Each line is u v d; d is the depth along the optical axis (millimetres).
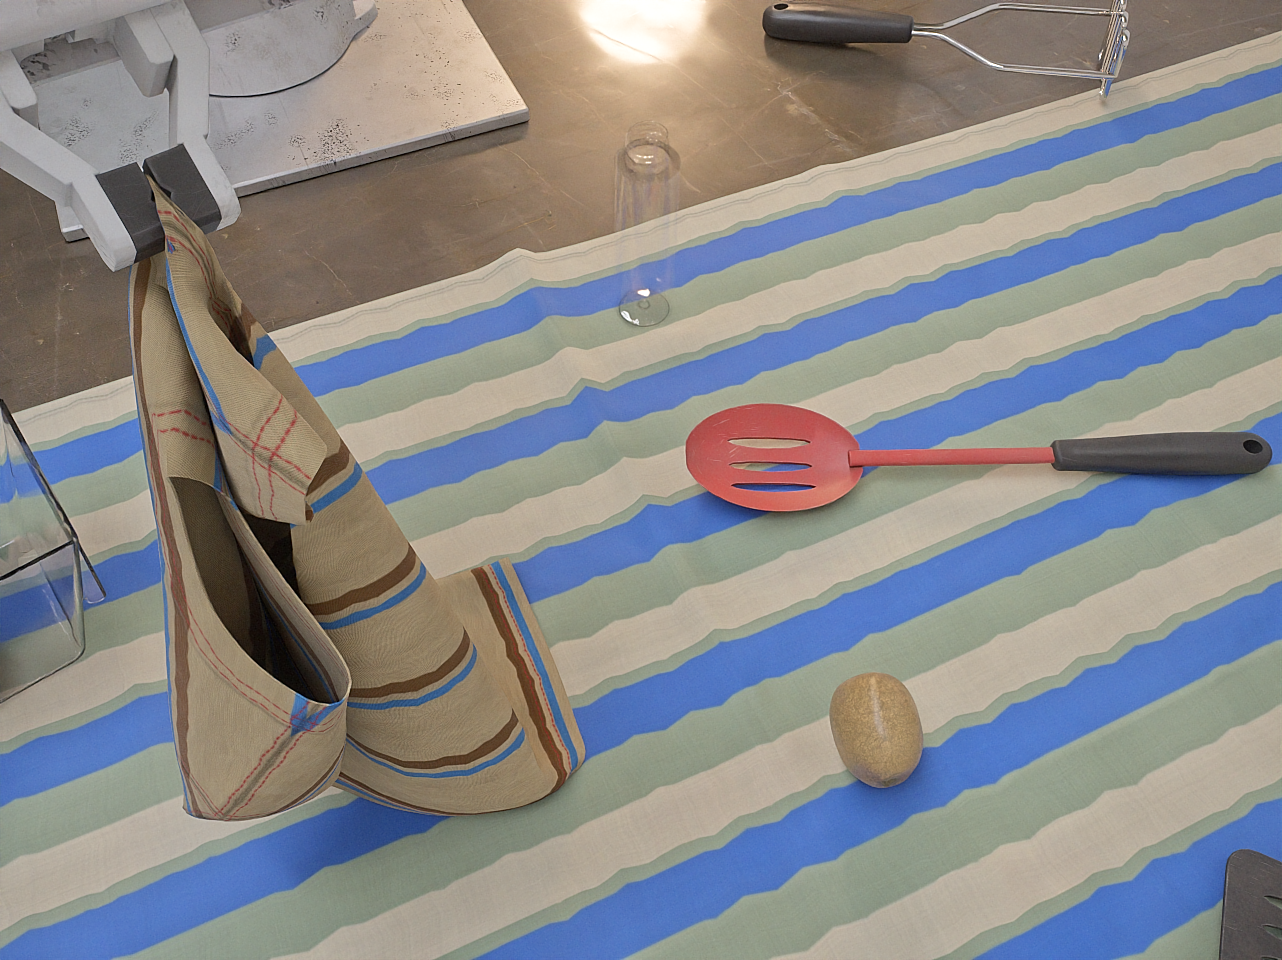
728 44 816
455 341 639
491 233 693
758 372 629
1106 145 754
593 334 644
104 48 253
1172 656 528
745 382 625
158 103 745
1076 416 615
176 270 240
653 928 453
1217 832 480
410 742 410
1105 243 697
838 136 756
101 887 458
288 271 670
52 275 665
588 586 546
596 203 711
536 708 504
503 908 456
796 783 486
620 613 537
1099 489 586
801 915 457
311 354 631
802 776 488
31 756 489
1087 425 611
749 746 497
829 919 455
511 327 646
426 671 388
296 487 255
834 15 796
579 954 447
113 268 244
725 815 481
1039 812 484
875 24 792
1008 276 678
